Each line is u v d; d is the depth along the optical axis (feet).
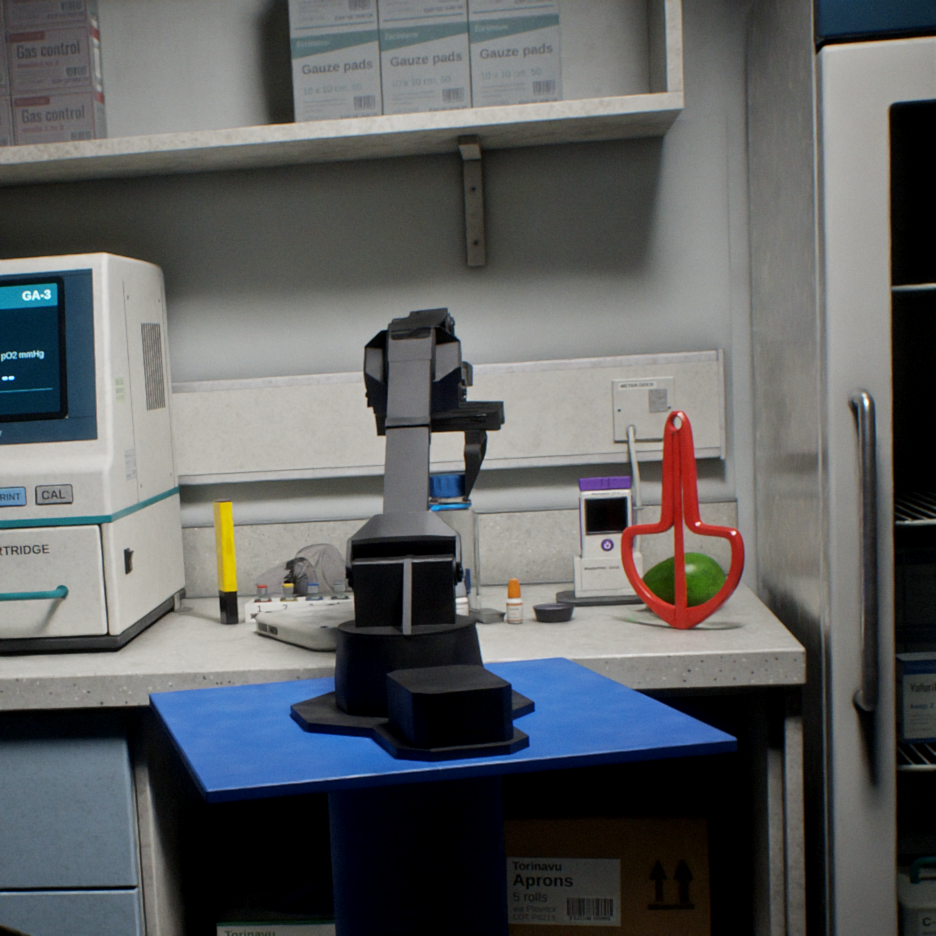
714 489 7.941
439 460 7.980
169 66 8.024
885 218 5.774
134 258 8.162
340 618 6.821
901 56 5.694
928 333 7.447
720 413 7.768
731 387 7.864
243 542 8.251
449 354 5.907
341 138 7.088
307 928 6.989
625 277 7.859
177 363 8.206
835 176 5.777
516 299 7.941
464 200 7.909
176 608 7.924
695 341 7.857
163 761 6.905
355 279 8.031
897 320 7.457
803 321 6.285
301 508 8.224
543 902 6.952
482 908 5.220
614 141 7.779
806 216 6.130
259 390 8.050
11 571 6.880
